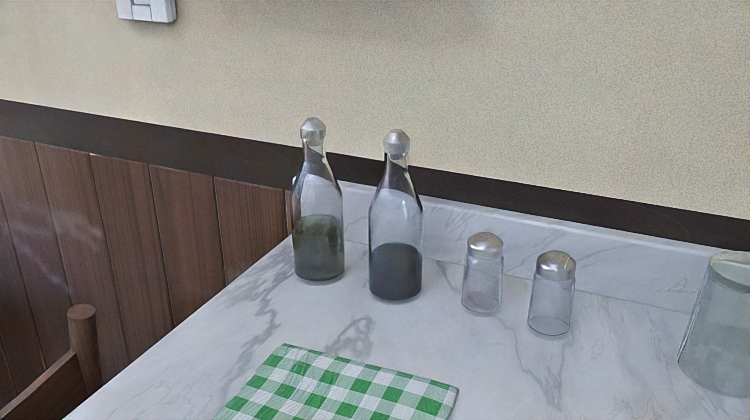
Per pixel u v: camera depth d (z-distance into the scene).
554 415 0.544
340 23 0.732
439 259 0.769
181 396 0.567
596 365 0.601
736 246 0.651
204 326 0.657
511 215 0.716
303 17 0.748
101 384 0.764
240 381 0.584
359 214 0.791
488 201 0.742
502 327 0.653
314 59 0.763
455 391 0.566
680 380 0.582
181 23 0.821
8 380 1.340
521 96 0.681
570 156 0.684
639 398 0.562
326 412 0.543
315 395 0.560
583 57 0.641
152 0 0.801
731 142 0.616
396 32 0.710
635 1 0.603
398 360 0.609
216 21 0.798
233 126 0.850
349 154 0.794
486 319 0.666
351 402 0.552
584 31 0.631
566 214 0.710
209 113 0.858
